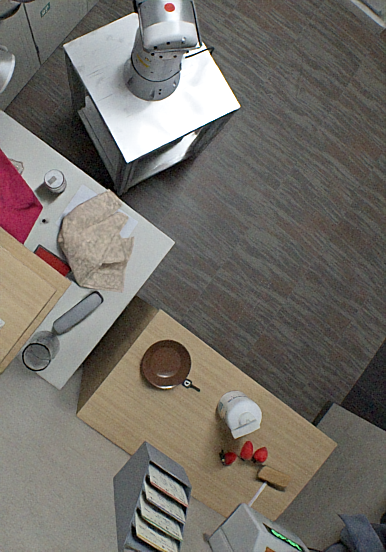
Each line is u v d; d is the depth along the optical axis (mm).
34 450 943
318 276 2202
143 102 1517
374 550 1062
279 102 2237
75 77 1719
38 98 2238
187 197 2218
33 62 2073
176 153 2076
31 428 1043
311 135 2230
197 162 2225
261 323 2194
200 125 1514
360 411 2174
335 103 2237
